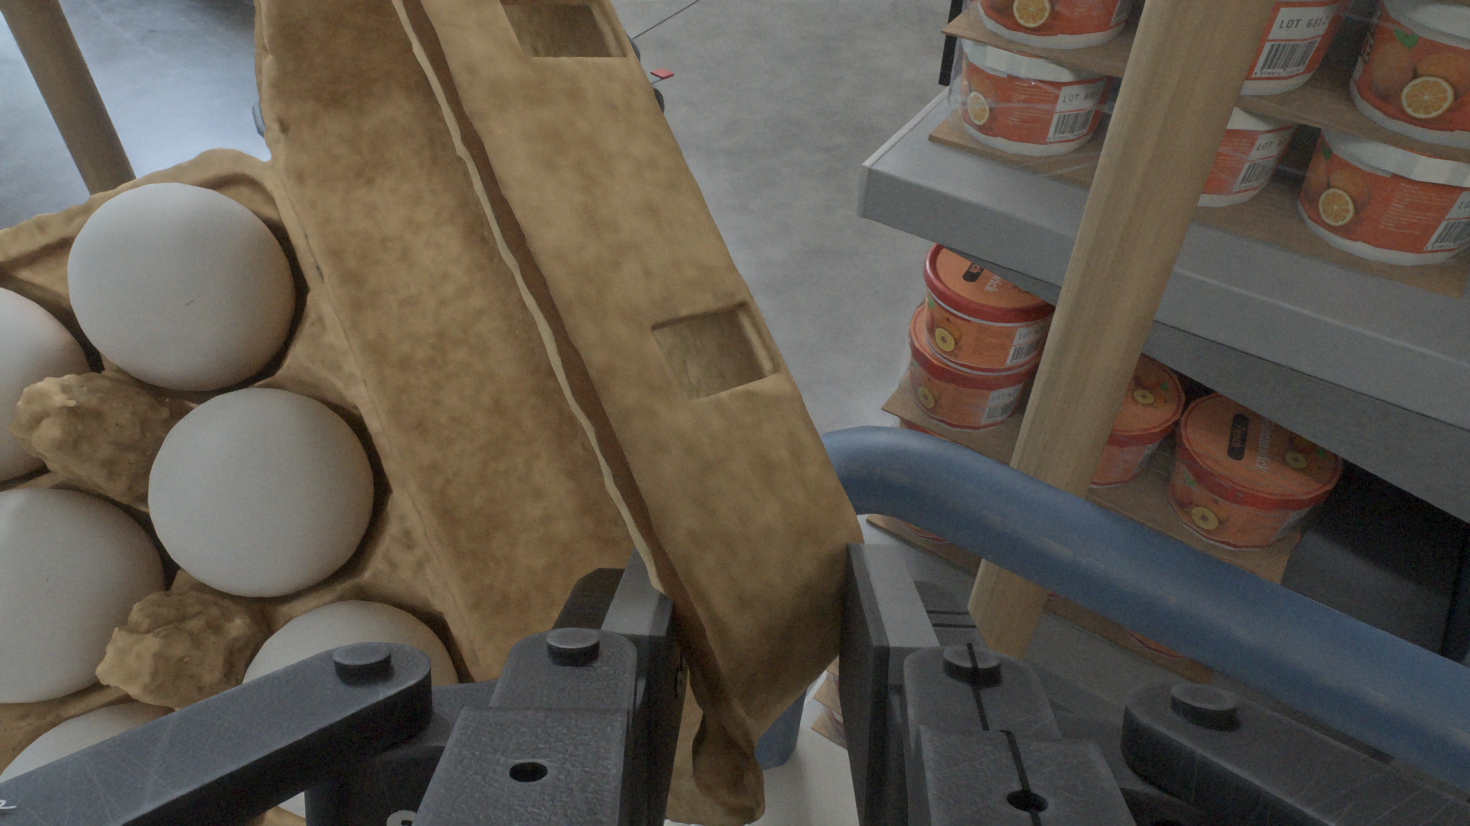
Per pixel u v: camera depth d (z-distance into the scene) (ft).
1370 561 2.776
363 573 0.693
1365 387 1.670
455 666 0.742
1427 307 1.657
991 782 0.211
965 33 1.905
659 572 0.369
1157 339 1.848
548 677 0.295
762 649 0.400
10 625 0.594
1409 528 2.855
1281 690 0.769
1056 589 0.854
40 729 0.670
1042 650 2.598
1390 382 1.641
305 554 0.638
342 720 0.268
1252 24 0.679
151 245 0.627
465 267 0.727
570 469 0.704
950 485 0.878
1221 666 0.793
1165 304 1.797
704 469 0.409
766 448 0.432
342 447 0.662
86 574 0.627
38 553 0.610
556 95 0.440
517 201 0.407
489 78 0.423
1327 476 2.119
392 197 0.737
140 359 0.655
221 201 0.676
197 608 0.646
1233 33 0.680
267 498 0.611
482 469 0.707
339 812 0.284
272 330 0.702
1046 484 0.870
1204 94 0.711
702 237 0.459
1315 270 1.735
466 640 0.685
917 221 2.011
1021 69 1.861
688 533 0.392
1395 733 0.729
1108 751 0.290
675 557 0.384
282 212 0.729
